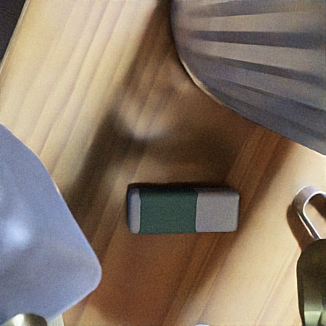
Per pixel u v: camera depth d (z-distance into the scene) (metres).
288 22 0.140
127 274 0.313
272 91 0.167
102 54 0.286
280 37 0.147
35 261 0.060
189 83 0.297
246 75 0.189
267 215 0.321
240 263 0.324
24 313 0.069
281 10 0.147
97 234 0.305
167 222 0.297
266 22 0.155
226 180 0.312
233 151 0.309
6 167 0.063
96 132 0.294
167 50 0.291
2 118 0.284
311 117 0.153
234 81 0.202
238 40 0.184
